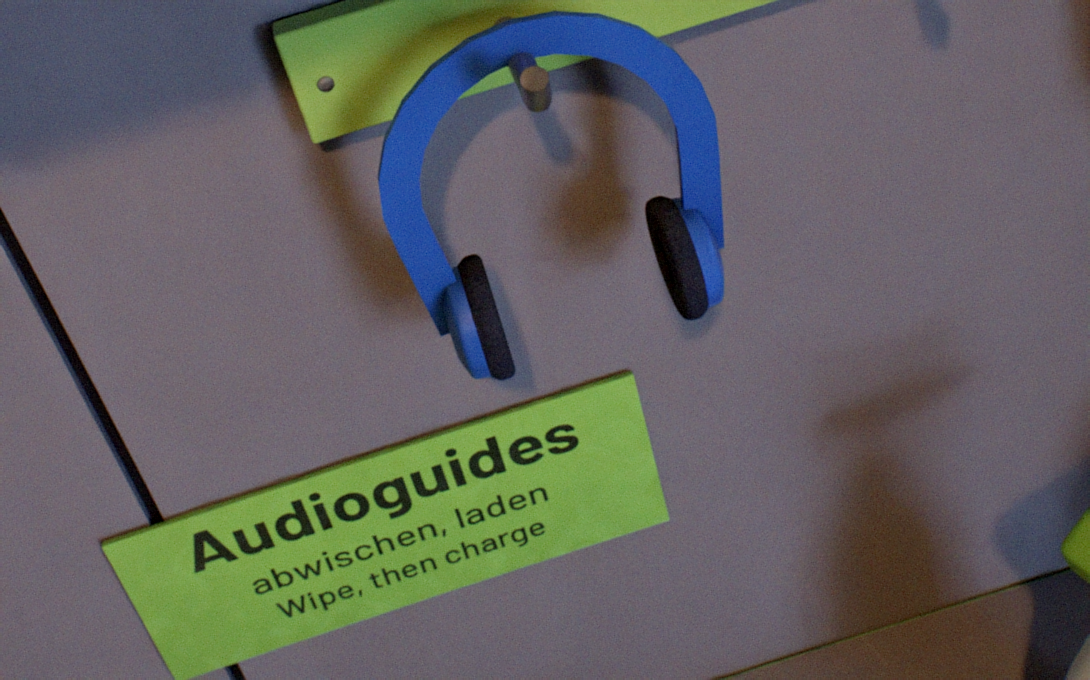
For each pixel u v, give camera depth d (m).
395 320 0.733
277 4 0.632
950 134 0.738
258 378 0.736
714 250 0.644
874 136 0.730
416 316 0.734
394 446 0.772
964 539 0.901
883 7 0.692
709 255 0.642
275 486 0.769
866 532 0.882
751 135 0.716
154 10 0.623
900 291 0.787
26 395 0.714
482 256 0.723
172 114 0.650
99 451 0.740
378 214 0.698
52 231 0.669
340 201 0.690
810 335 0.792
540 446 0.787
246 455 0.760
